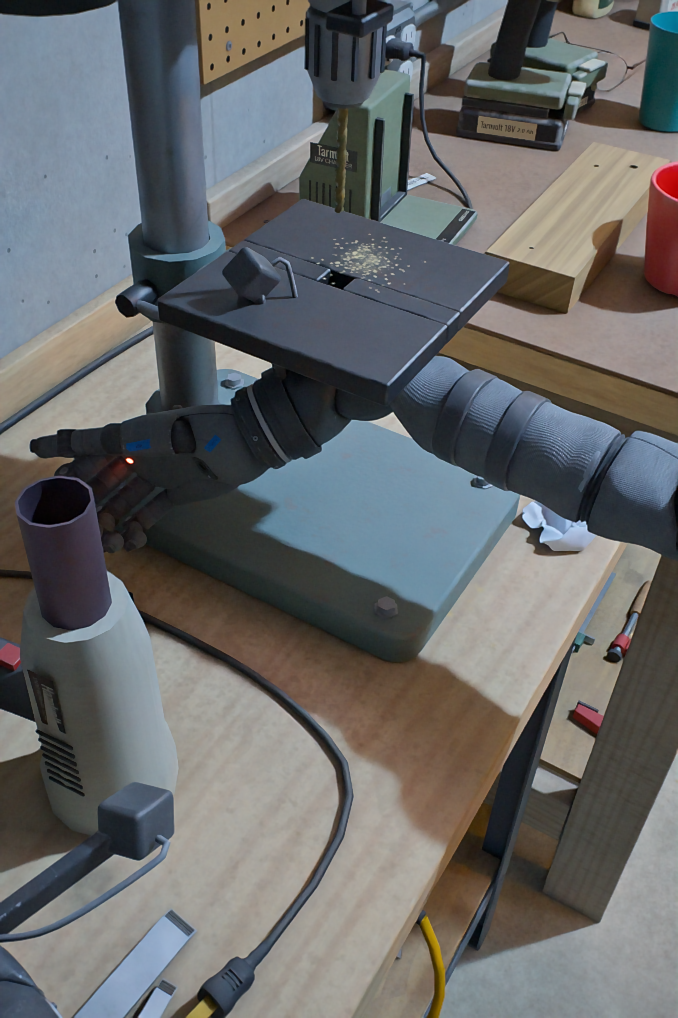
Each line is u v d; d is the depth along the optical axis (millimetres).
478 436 612
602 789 1261
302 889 572
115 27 835
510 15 1147
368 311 621
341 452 815
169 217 669
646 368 877
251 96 1034
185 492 716
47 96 799
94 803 572
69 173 851
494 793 1392
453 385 623
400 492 781
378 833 599
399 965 1190
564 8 1609
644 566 1629
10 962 391
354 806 611
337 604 694
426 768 633
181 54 604
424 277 653
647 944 1422
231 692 671
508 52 1170
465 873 1277
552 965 1396
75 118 834
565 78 1199
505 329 916
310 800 614
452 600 720
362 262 665
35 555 466
